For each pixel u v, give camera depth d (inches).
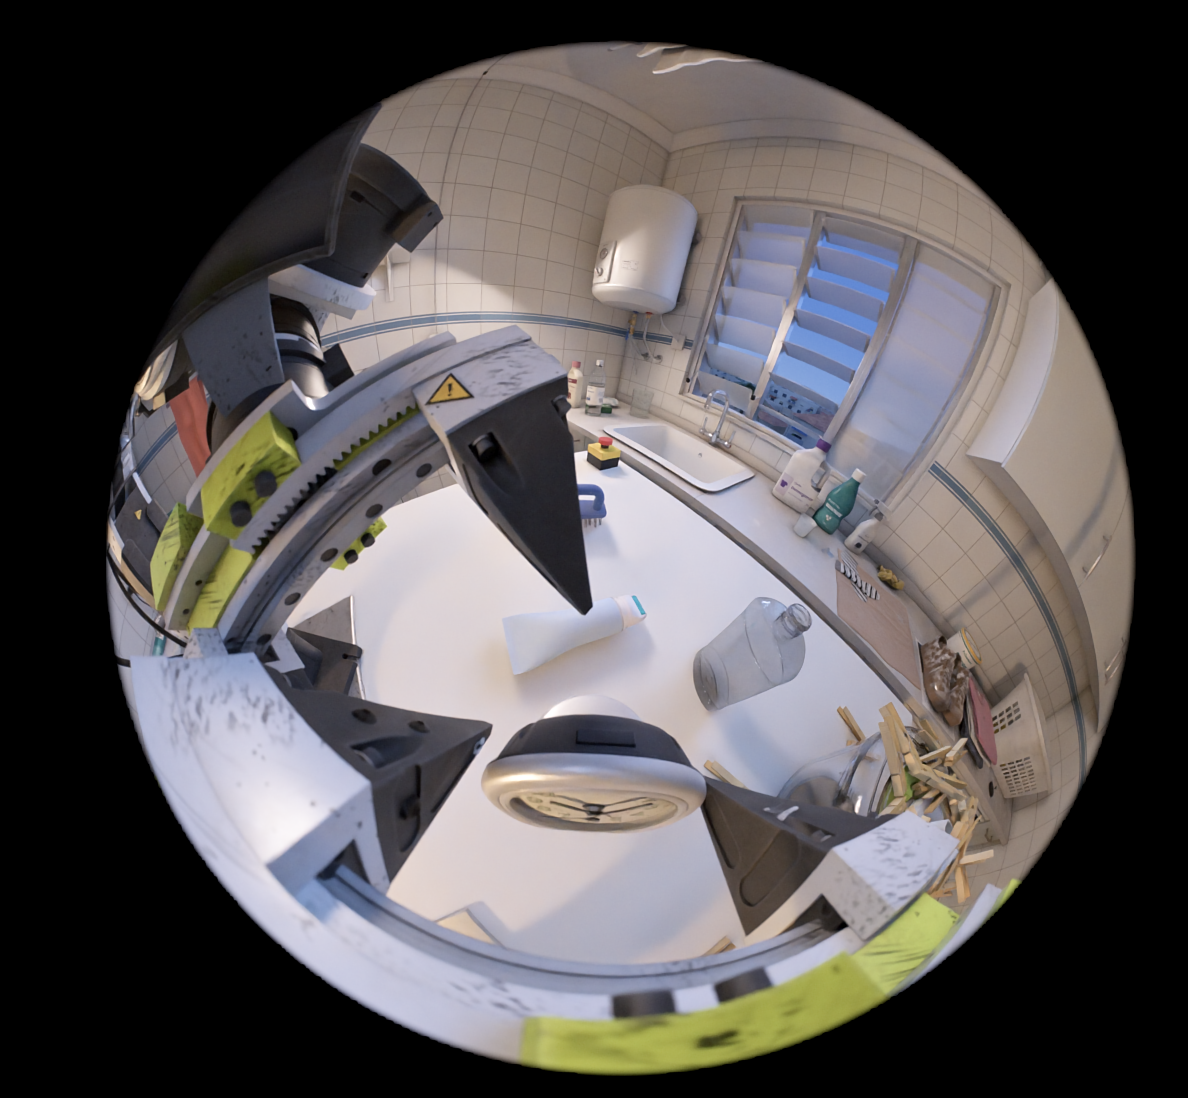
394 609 10.92
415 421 1.99
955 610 18.00
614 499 22.13
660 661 12.54
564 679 10.99
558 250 23.57
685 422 46.85
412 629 10.55
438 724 1.98
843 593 20.75
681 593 16.05
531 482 2.44
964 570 16.14
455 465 2.40
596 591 14.96
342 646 7.89
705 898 4.32
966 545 15.36
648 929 3.27
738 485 32.46
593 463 25.74
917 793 2.88
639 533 19.46
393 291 14.61
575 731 2.30
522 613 12.95
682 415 47.17
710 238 21.58
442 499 18.15
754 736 10.06
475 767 7.25
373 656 8.82
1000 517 9.80
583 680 11.14
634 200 14.38
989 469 8.88
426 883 2.95
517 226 16.89
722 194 13.80
